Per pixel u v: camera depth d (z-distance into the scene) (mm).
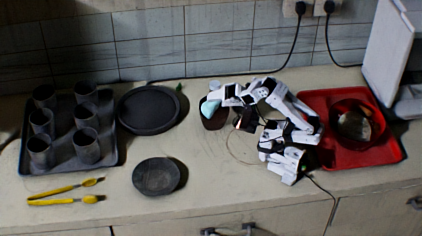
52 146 1276
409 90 1384
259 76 1556
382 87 1425
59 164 1314
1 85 1473
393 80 1350
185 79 1544
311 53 1567
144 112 1425
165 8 1374
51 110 1339
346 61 1612
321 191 1262
